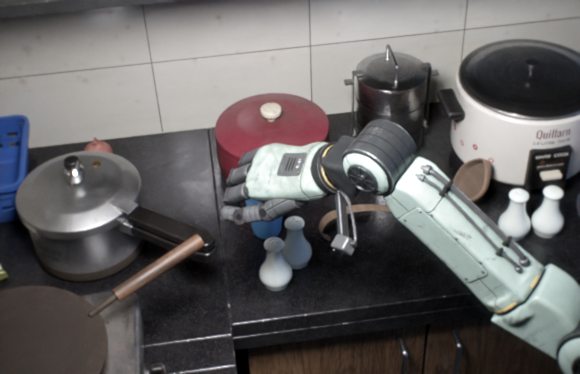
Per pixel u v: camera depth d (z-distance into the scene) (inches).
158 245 55.37
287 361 59.32
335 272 57.89
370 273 57.71
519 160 60.61
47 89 66.23
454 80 70.93
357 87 64.55
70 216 54.91
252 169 46.64
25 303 49.61
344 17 65.90
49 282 58.13
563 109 58.89
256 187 45.99
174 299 56.60
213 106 69.27
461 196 40.62
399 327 57.25
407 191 40.11
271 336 56.05
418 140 66.38
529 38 69.39
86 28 63.52
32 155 68.40
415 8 66.26
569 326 40.10
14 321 48.85
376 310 55.89
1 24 62.40
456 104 62.00
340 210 43.06
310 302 56.00
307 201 45.15
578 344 39.65
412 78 63.19
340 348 59.24
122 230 56.46
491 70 62.38
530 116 58.47
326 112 71.15
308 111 64.46
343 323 56.28
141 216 55.27
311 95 69.91
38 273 58.78
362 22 66.38
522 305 40.65
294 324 55.64
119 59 65.48
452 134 65.00
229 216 47.88
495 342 61.16
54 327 48.42
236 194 47.31
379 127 40.86
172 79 67.20
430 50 68.81
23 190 57.23
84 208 55.27
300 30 66.07
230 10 64.22
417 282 56.97
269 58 67.23
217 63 66.87
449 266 42.18
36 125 68.09
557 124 58.58
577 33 69.73
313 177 43.88
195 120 69.86
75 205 55.46
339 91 70.04
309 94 69.82
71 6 52.20
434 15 66.87
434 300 56.06
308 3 64.74
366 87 63.10
